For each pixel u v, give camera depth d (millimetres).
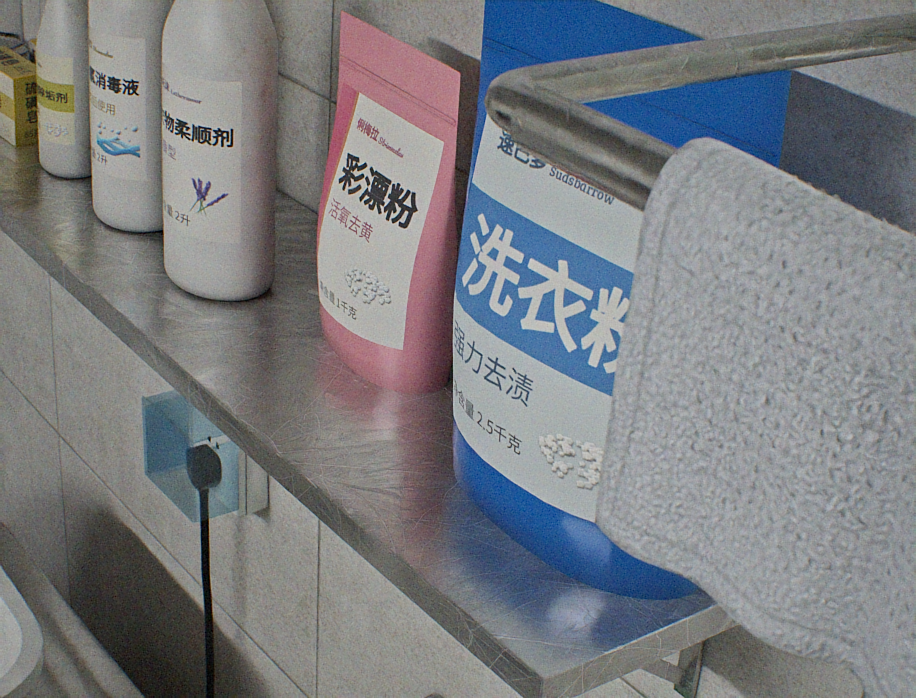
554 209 879
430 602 900
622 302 842
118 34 1219
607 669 855
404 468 1002
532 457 894
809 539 501
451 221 1026
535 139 585
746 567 529
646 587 889
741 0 908
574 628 867
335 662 1515
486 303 912
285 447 1016
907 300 456
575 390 865
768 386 504
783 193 500
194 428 1566
